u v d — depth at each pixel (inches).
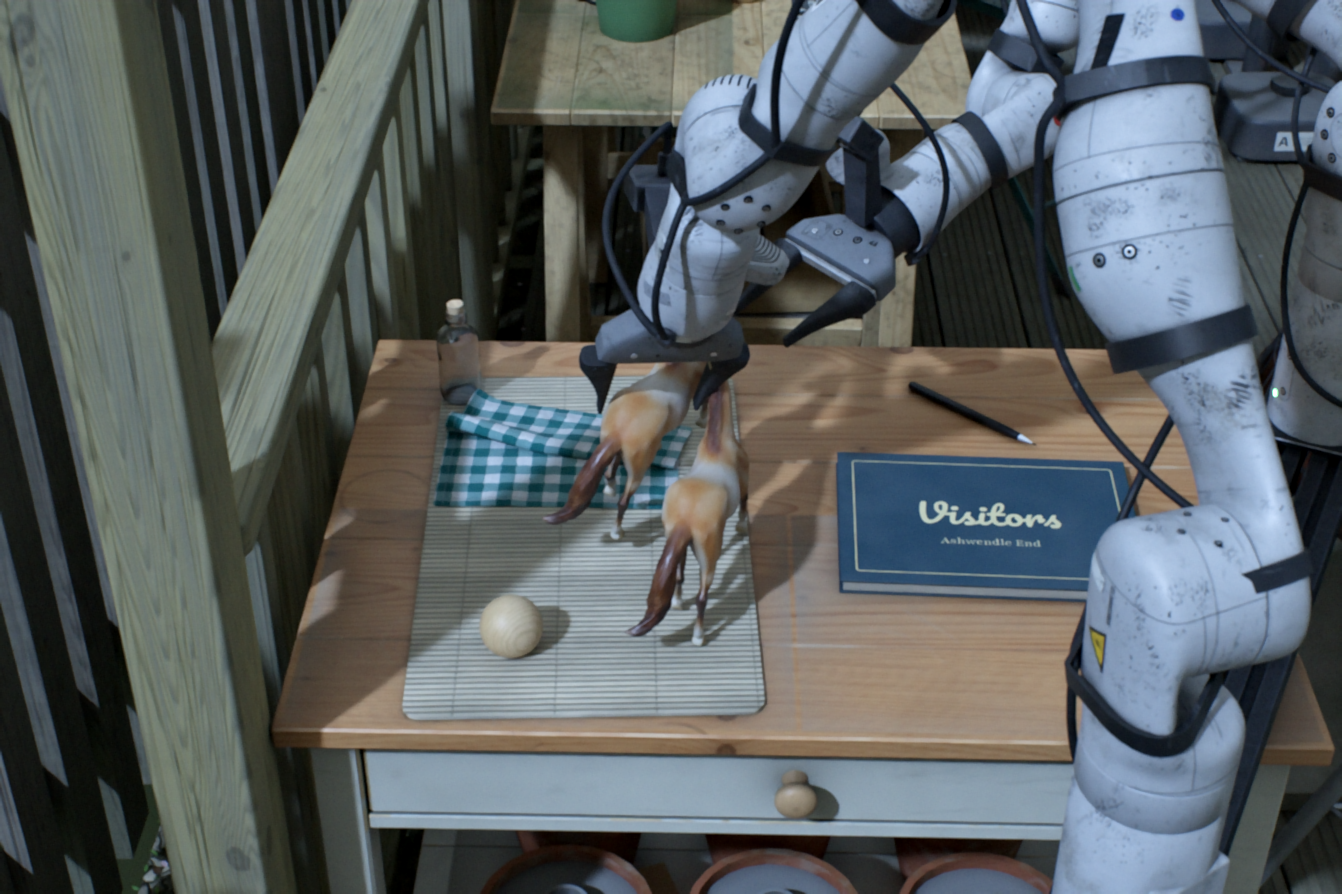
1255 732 54.67
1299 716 57.54
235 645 52.90
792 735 56.78
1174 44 41.15
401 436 69.48
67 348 46.67
